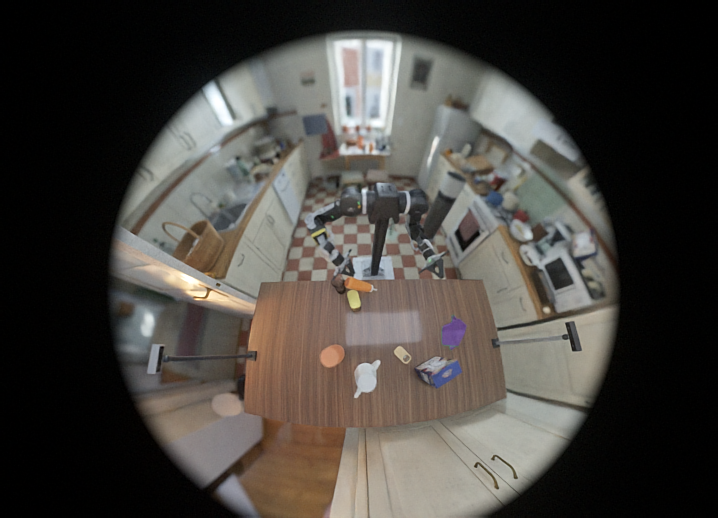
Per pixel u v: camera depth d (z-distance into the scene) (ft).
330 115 4.996
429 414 1.885
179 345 4.220
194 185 2.501
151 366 0.649
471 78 2.946
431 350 2.304
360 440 1.923
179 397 1.972
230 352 4.372
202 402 2.503
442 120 4.335
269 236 4.384
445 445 1.486
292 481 2.750
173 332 4.435
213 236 2.400
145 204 1.430
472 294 2.713
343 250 6.151
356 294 2.409
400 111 4.864
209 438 1.676
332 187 7.902
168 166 1.345
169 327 4.507
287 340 2.342
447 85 3.461
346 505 0.880
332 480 2.868
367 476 1.163
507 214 3.622
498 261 3.485
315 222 1.911
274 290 2.703
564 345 1.647
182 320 4.668
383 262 4.124
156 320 4.572
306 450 3.261
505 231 3.104
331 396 2.014
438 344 2.341
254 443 2.813
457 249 5.414
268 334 2.366
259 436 3.104
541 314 2.175
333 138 6.014
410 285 2.775
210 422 1.874
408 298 2.672
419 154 6.999
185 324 4.623
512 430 1.300
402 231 6.640
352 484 1.183
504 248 3.218
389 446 1.668
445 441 1.562
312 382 2.090
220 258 2.634
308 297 2.658
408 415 1.894
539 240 2.867
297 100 4.119
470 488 0.730
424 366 2.040
